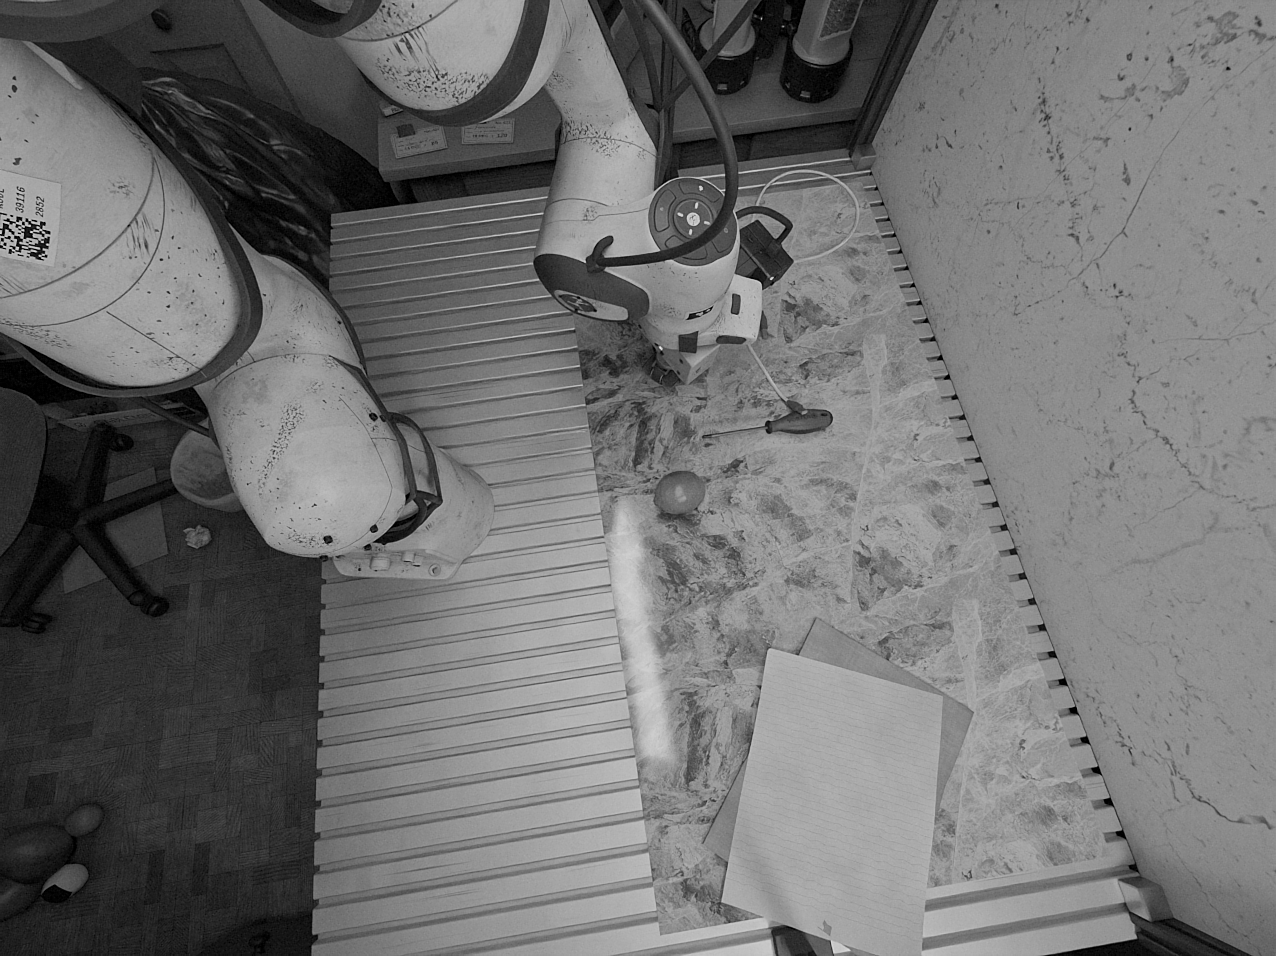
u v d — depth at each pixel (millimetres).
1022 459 669
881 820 602
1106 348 540
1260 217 405
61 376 265
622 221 416
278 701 1451
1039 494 651
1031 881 589
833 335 806
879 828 600
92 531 1479
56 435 1706
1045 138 573
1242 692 464
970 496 725
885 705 640
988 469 732
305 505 339
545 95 1104
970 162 683
